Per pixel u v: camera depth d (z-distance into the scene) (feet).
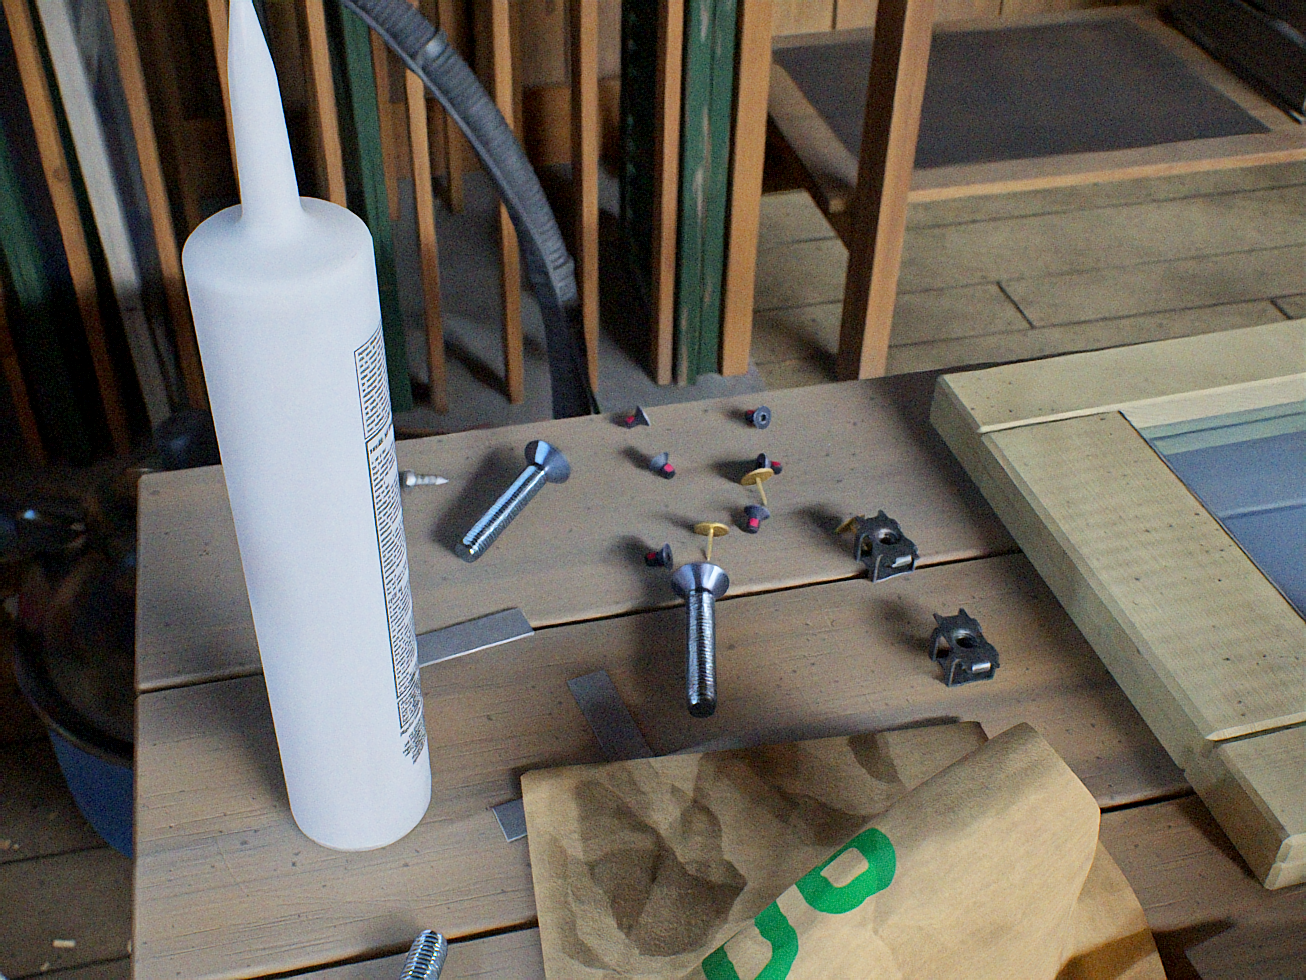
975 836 1.404
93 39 6.065
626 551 2.130
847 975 1.380
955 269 8.120
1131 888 1.682
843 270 8.091
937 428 2.347
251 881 1.690
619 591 2.066
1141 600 1.935
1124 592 1.947
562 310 3.732
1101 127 7.396
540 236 3.665
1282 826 1.660
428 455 2.291
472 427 6.698
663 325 6.768
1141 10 8.562
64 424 6.279
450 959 1.618
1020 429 2.214
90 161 5.775
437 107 8.254
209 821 1.753
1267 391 2.319
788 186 8.809
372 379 1.374
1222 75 7.896
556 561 2.111
